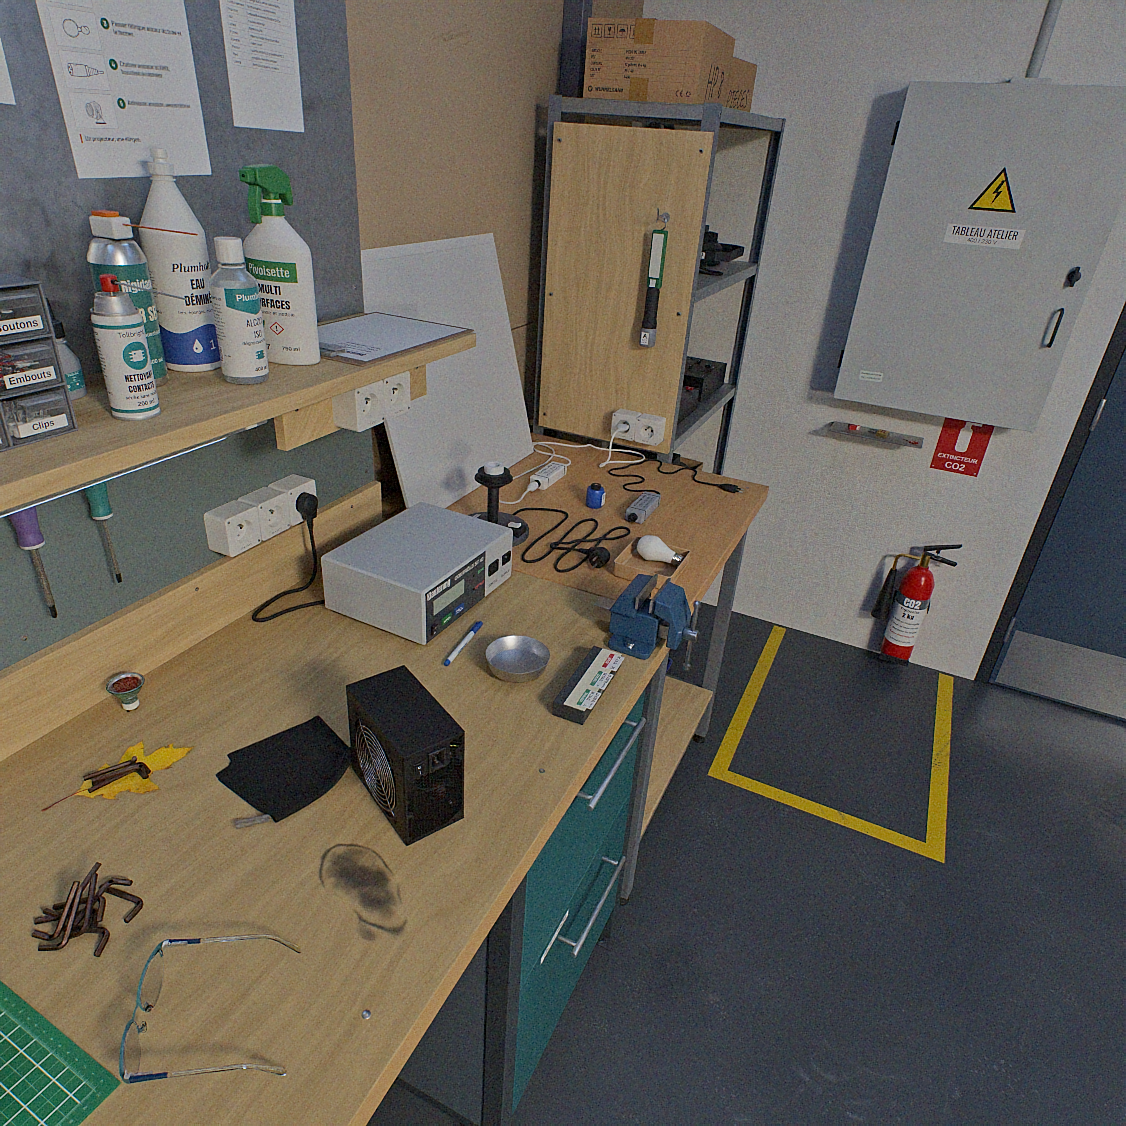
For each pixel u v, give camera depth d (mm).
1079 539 2619
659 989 1803
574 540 1768
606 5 2312
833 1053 1705
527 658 1350
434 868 974
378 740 1007
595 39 1945
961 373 2431
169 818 1018
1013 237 2238
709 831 2225
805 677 2909
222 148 1171
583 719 1220
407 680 1059
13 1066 749
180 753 1117
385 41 1543
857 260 2562
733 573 2242
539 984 1368
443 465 1884
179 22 1065
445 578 1372
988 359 2385
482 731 1200
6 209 934
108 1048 770
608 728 1226
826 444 2844
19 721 1095
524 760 1151
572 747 1182
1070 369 2434
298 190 1320
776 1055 1693
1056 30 2141
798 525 3015
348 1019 806
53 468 798
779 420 2882
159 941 869
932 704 2817
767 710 2723
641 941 1907
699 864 2121
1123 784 2518
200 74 1111
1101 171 2101
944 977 1881
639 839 1910
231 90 1160
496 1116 1378
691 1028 1730
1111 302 2324
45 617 1108
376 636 1405
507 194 2084
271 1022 799
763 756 2515
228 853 975
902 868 2157
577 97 2174
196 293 1074
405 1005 822
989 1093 1659
